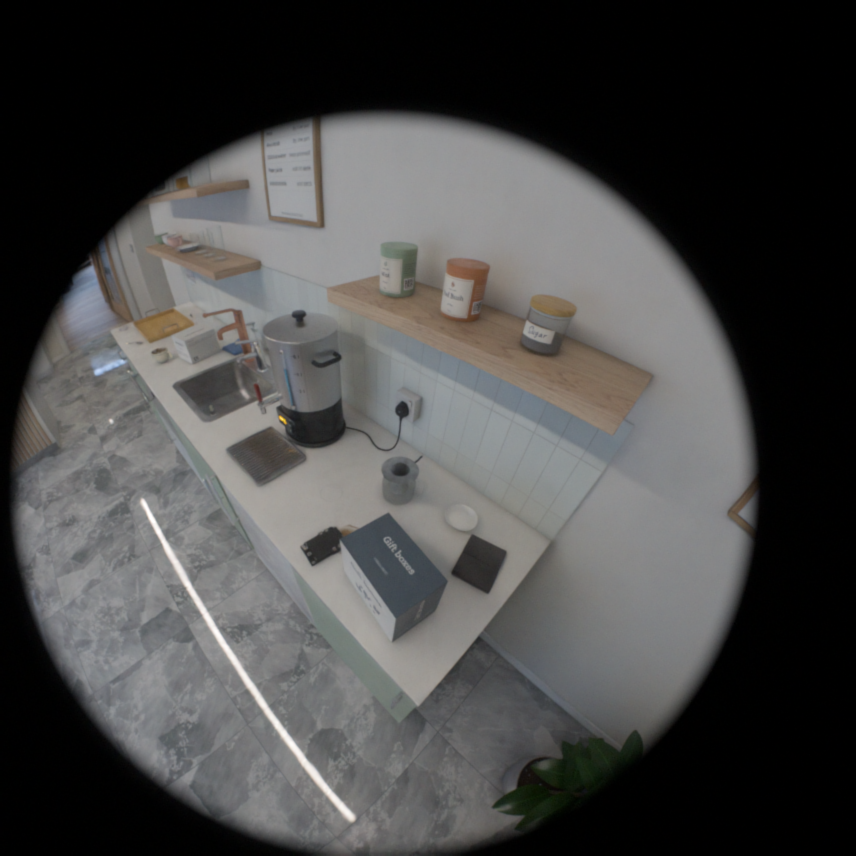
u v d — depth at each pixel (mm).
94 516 2020
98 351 3666
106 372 3296
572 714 1355
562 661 1233
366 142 691
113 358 3514
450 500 1051
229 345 1704
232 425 1273
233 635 1585
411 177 680
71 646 1450
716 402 493
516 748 1289
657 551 725
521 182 535
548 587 1083
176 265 2107
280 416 1159
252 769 1208
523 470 905
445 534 964
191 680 1427
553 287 612
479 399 890
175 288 2379
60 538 1886
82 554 1825
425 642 760
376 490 1070
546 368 541
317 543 912
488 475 1014
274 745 1278
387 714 1383
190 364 1600
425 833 1071
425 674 713
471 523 984
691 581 686
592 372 543
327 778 1207
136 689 1369
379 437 1249
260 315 1556
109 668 1414
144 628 1570
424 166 642
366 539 747
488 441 944
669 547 696
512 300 688
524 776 1068
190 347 1542
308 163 834
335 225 925
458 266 583
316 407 1071
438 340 629
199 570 1812
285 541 932
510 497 994
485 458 987
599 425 487
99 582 1715
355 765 1245
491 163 547
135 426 2659
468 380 884
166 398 1396
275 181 968
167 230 1914
